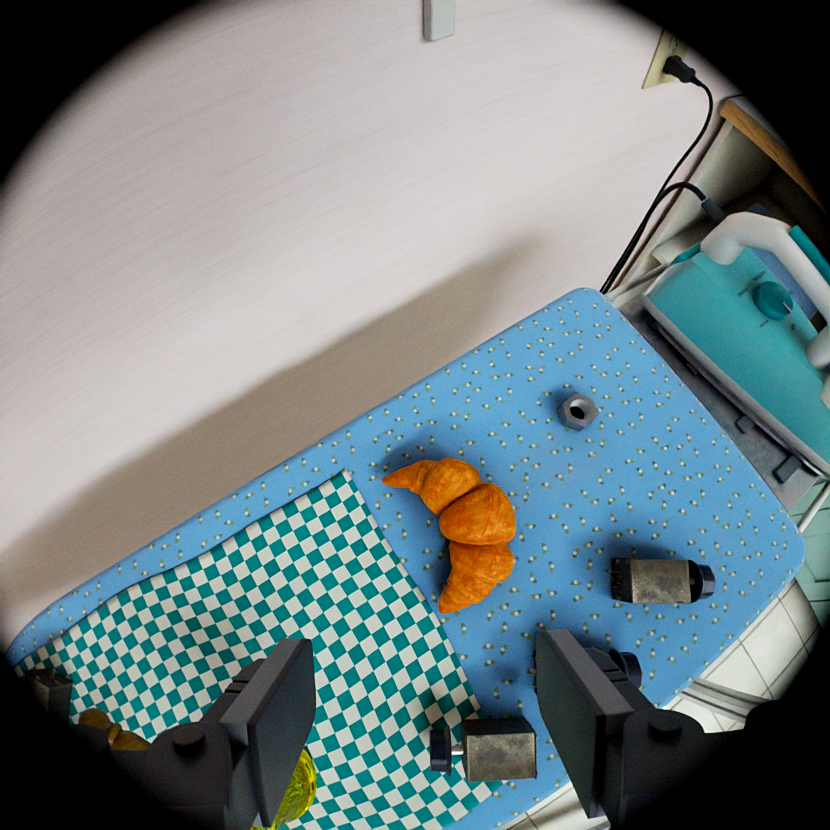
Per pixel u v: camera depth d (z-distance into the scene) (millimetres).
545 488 372
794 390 340
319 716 314
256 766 60
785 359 336
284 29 241
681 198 839
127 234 304
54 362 355
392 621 337
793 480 374
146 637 336
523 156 491
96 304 337
